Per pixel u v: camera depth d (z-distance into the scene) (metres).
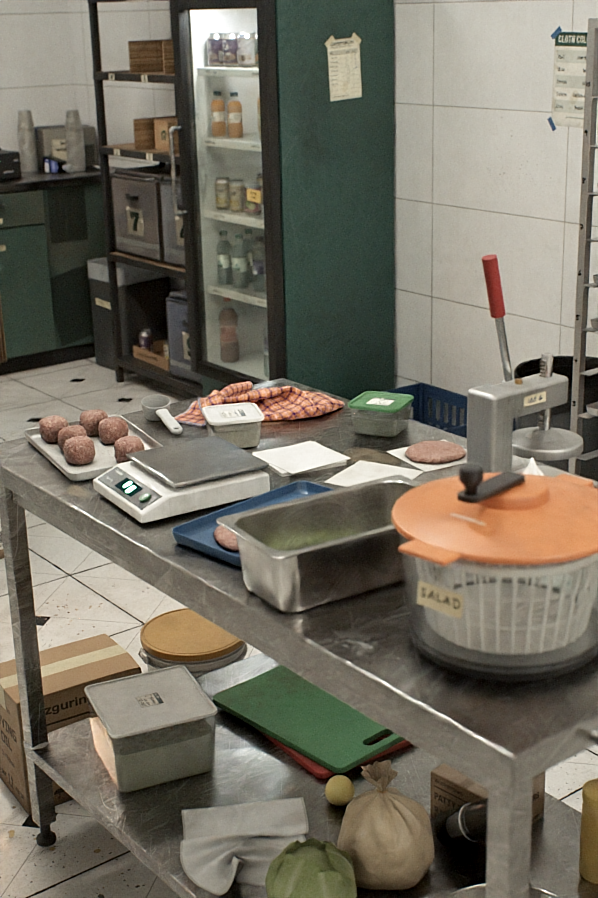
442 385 5.051
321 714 2.719
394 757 2.608
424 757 2.606
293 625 1.750
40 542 4.342
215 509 2.163
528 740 1.463
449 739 1.513
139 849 2.351
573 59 4.208
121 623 3.751
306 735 2.642
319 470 2.333
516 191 4.528
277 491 2.186
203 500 2.141
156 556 1.990
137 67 5.537
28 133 6.498
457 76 4.631
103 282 6.271
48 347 6.420
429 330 5.041
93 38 5.685
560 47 4.239
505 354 2.093
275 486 2.260
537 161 4.423
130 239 5.855
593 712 1.517
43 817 2.730
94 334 6.448
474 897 2.065
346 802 2.429
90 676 2.876
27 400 5.944
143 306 6.277
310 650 1.706
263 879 2.251
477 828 2.229
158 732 2.552
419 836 2.211
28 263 6.246
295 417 2.611
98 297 6.338
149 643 3.102
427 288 4.998
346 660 1.653
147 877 2.648
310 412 2.613
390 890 2.217
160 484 2.156
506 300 4.680
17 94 6.636
